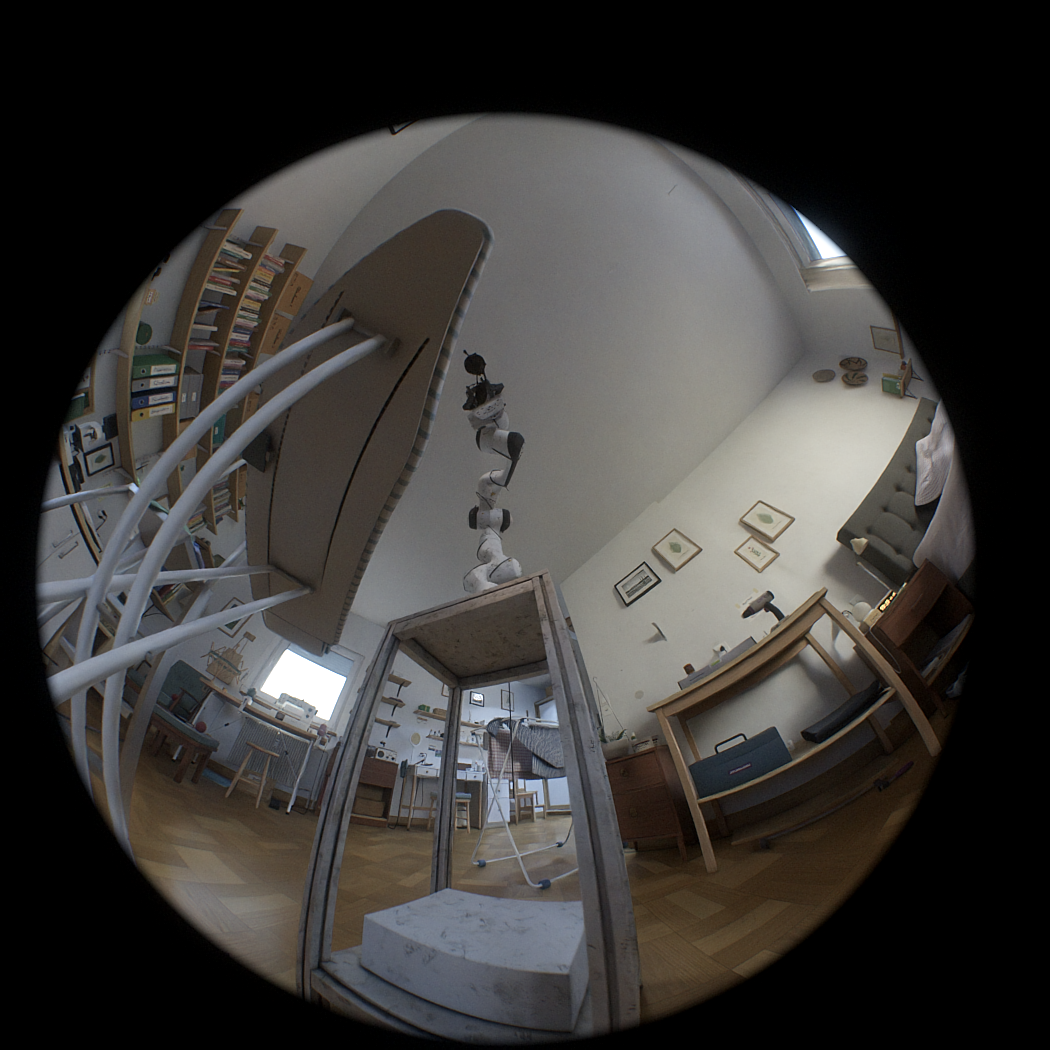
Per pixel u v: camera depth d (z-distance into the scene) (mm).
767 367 1017
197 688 967
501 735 1324
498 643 628
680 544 1663
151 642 61
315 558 412
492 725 1185
